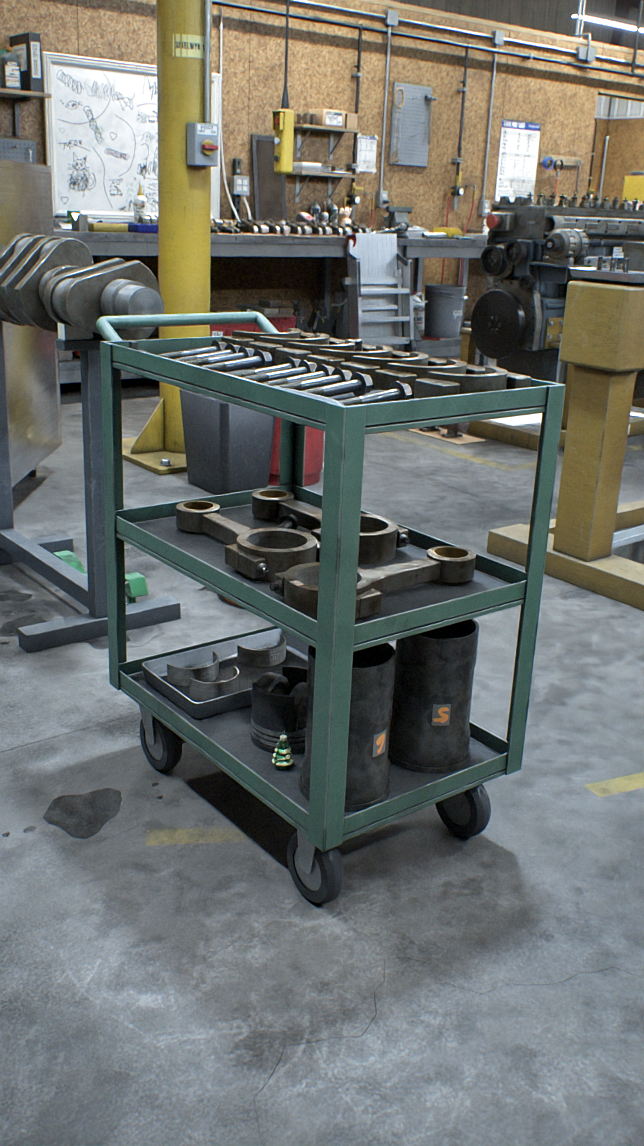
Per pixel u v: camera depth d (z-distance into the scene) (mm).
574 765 2202
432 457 4881
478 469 4692
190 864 1819
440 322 7690
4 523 3213
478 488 4370
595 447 3147
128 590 2883
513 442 5217
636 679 2625
